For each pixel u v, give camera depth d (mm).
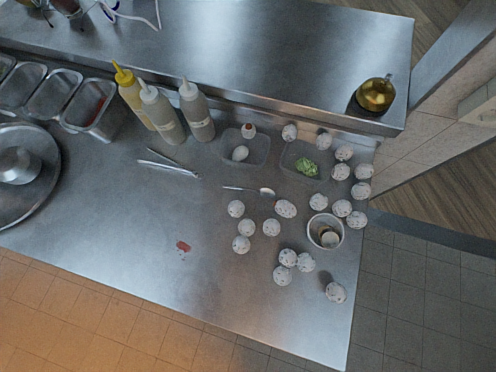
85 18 627
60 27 617
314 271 532
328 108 506
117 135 671
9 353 1216
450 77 407
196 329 1233
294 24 599
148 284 531
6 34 613
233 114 686
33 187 618
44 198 594
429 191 1462
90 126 565
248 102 555
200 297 519
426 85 453
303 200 590
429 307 1241
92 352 1209
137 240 566
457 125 501
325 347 481
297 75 540
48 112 642
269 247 552
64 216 592
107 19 623
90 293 1307
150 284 531
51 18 630
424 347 1180
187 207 592
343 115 500
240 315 505
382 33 580
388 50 560
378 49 562
